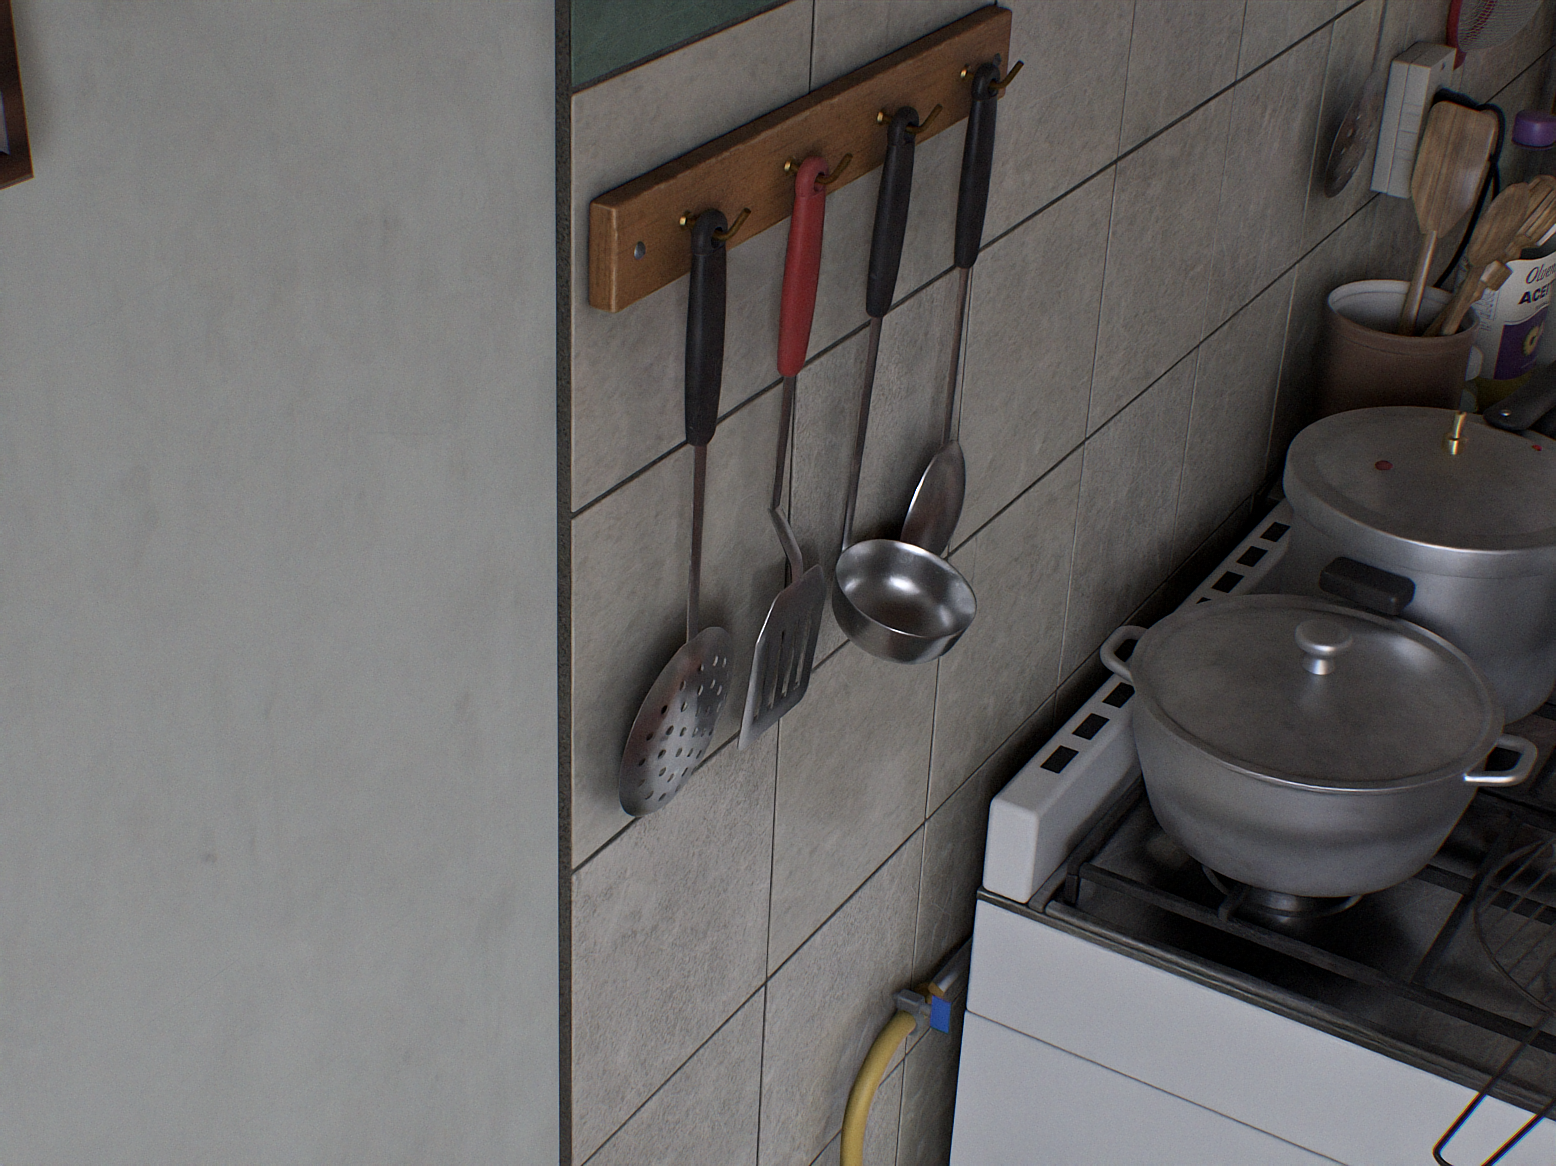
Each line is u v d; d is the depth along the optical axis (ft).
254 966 3.331
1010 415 5.035
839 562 4.424
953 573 4.494
